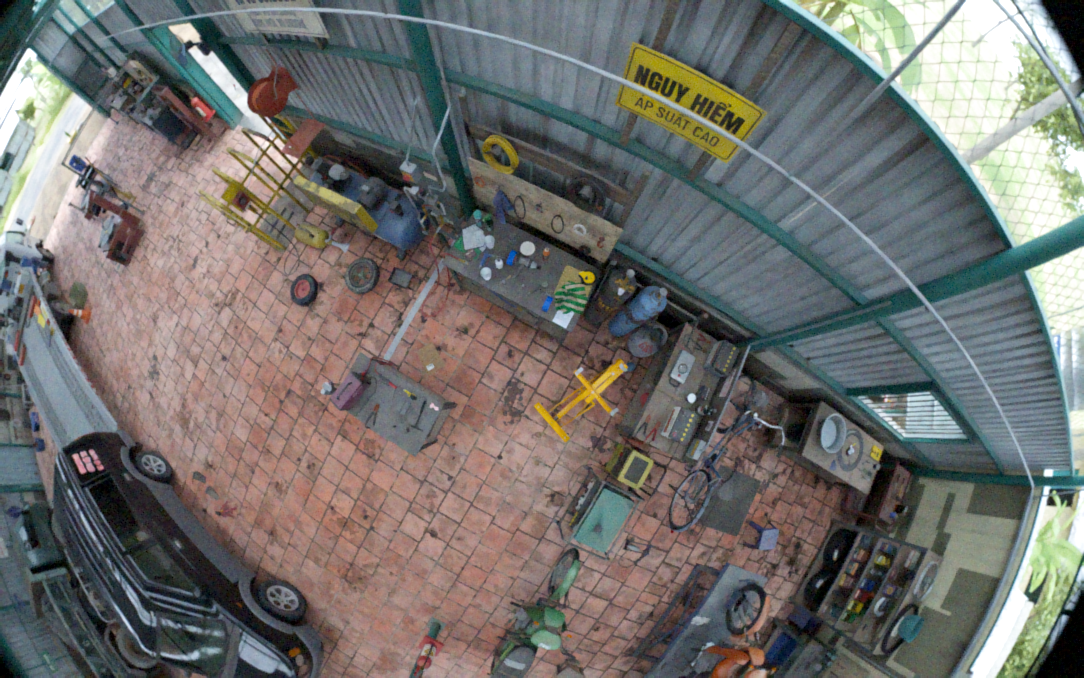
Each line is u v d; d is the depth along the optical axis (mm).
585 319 3965
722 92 1150
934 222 926
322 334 3959
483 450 3754
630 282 2683
